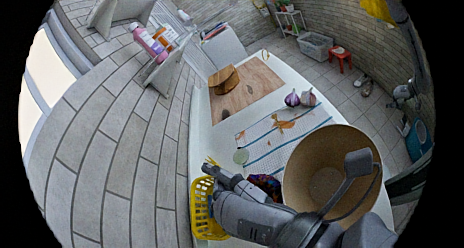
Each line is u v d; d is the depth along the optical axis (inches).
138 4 14.33
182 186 13.49
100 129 7.66
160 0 42.89
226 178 6.12
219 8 88.46
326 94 45.91
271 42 97.83
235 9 90.78
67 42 4.64
